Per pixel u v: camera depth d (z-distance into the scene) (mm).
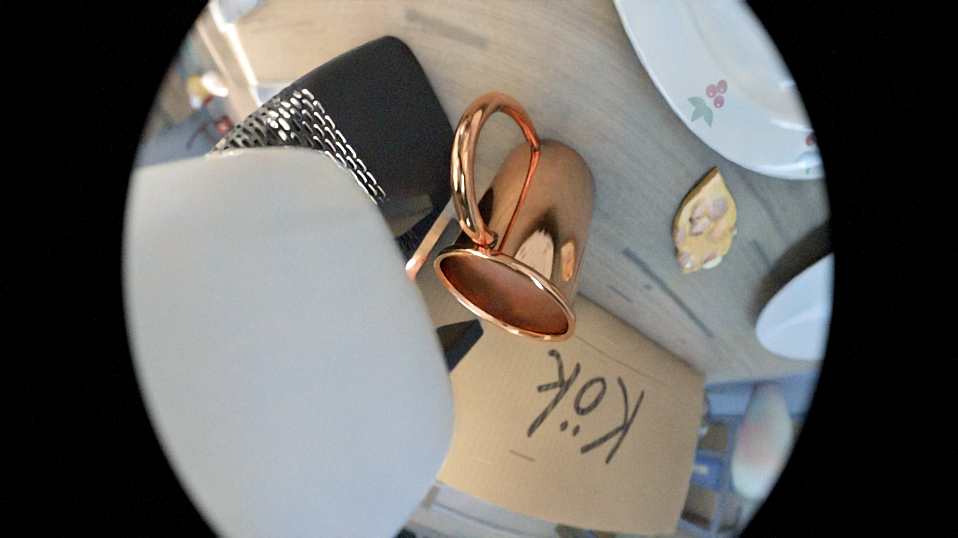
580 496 157
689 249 119
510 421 185
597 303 250
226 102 323
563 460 173
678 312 178
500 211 102
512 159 131
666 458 175
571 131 119
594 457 176
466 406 186
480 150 168
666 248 139
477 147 167
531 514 147
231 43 143
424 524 1358
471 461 166
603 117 101
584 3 61
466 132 63
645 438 186
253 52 153
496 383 198
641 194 122
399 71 114
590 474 168
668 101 62
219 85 230
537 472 167
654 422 195
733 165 69
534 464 170
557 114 115
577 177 117
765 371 137
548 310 142
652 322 216
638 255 161
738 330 136
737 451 188
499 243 91
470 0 80
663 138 88
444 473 158
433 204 157
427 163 146
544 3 69
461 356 52
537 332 138
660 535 620
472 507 1503
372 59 98
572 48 81
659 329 218
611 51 73
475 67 114
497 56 102
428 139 143
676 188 103
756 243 81
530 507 151
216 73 215
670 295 169
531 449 176
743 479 144
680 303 168
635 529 136
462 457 166
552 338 123
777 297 72
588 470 170
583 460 174
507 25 85
